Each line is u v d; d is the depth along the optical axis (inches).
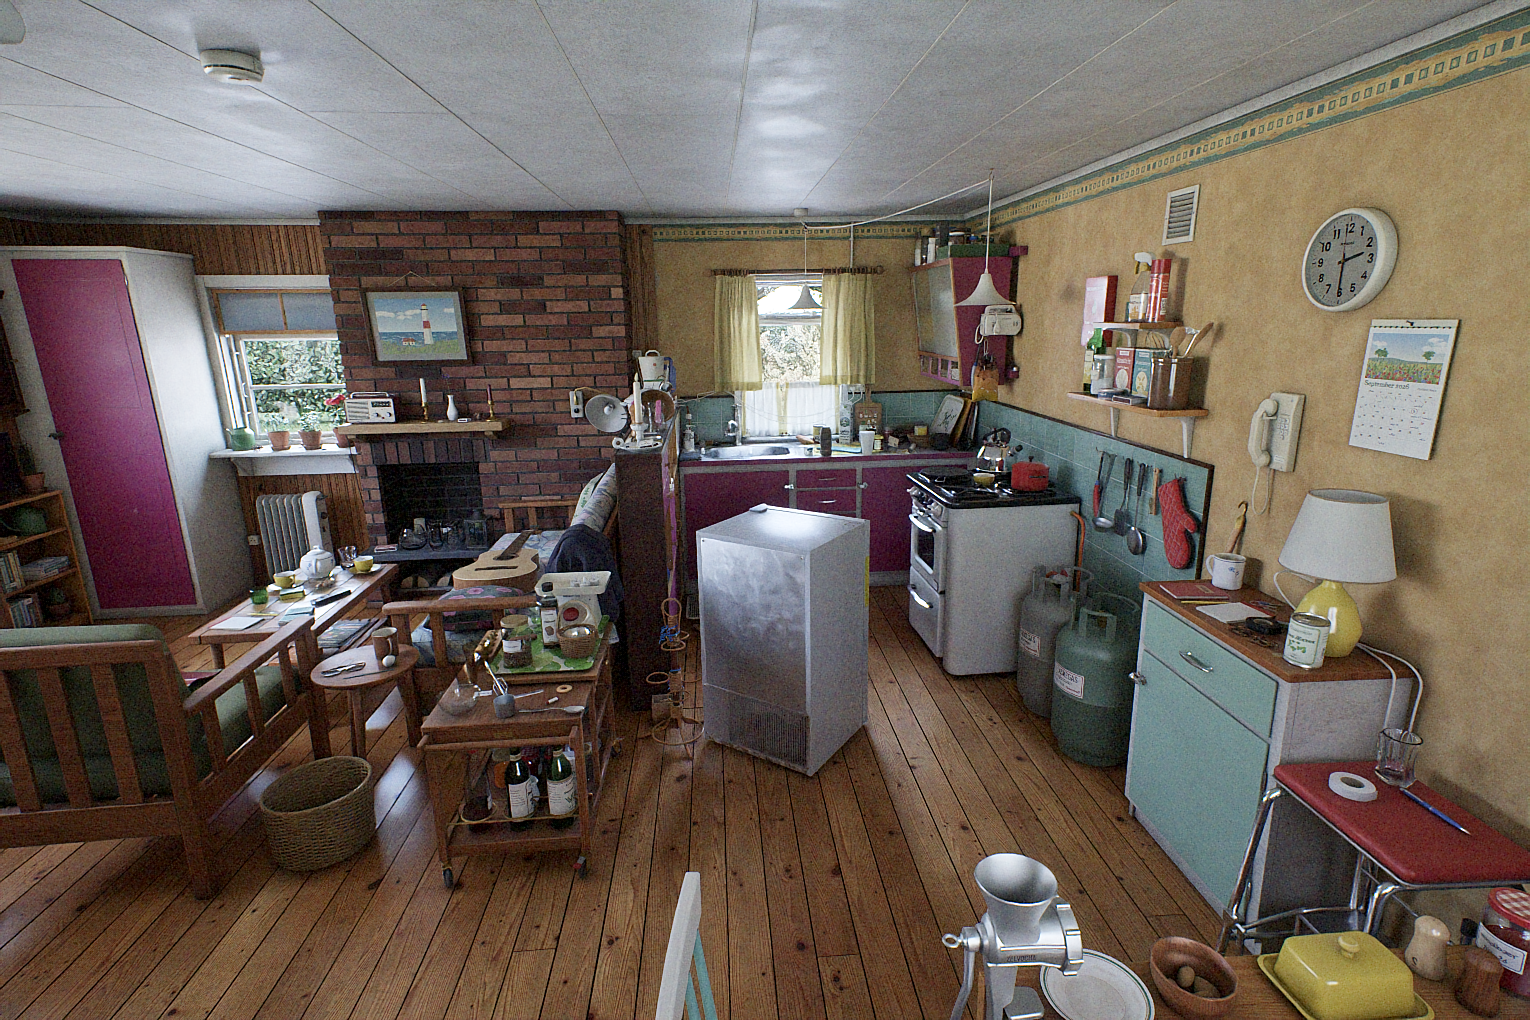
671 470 153.17
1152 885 88.11
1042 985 40.23
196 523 172.65
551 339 171.64
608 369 173.90
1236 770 77.40
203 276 175.34
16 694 84.47
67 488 165.95
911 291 185.51
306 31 61.83
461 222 164.37
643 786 107.63
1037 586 133.97
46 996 77.77
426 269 166.12
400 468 188.09
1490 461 63.42
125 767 84.99
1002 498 130.64
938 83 77.90
